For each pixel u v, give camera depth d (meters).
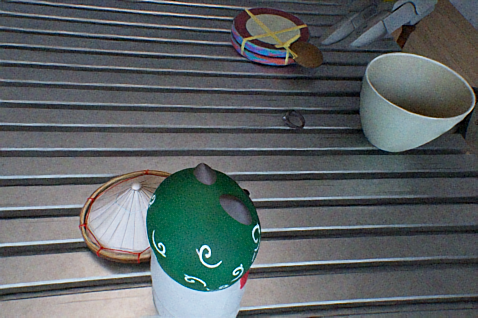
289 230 0.324
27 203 0.307
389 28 0.335
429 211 0.358
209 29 0.514
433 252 0.329
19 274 0.271
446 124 0.343
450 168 0.399
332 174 0.377
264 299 0.281
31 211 0.308
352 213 0.343
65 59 0.428
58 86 0.406
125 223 0.280
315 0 0.608
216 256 0.182
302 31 0.497
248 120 0.406
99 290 0.271
